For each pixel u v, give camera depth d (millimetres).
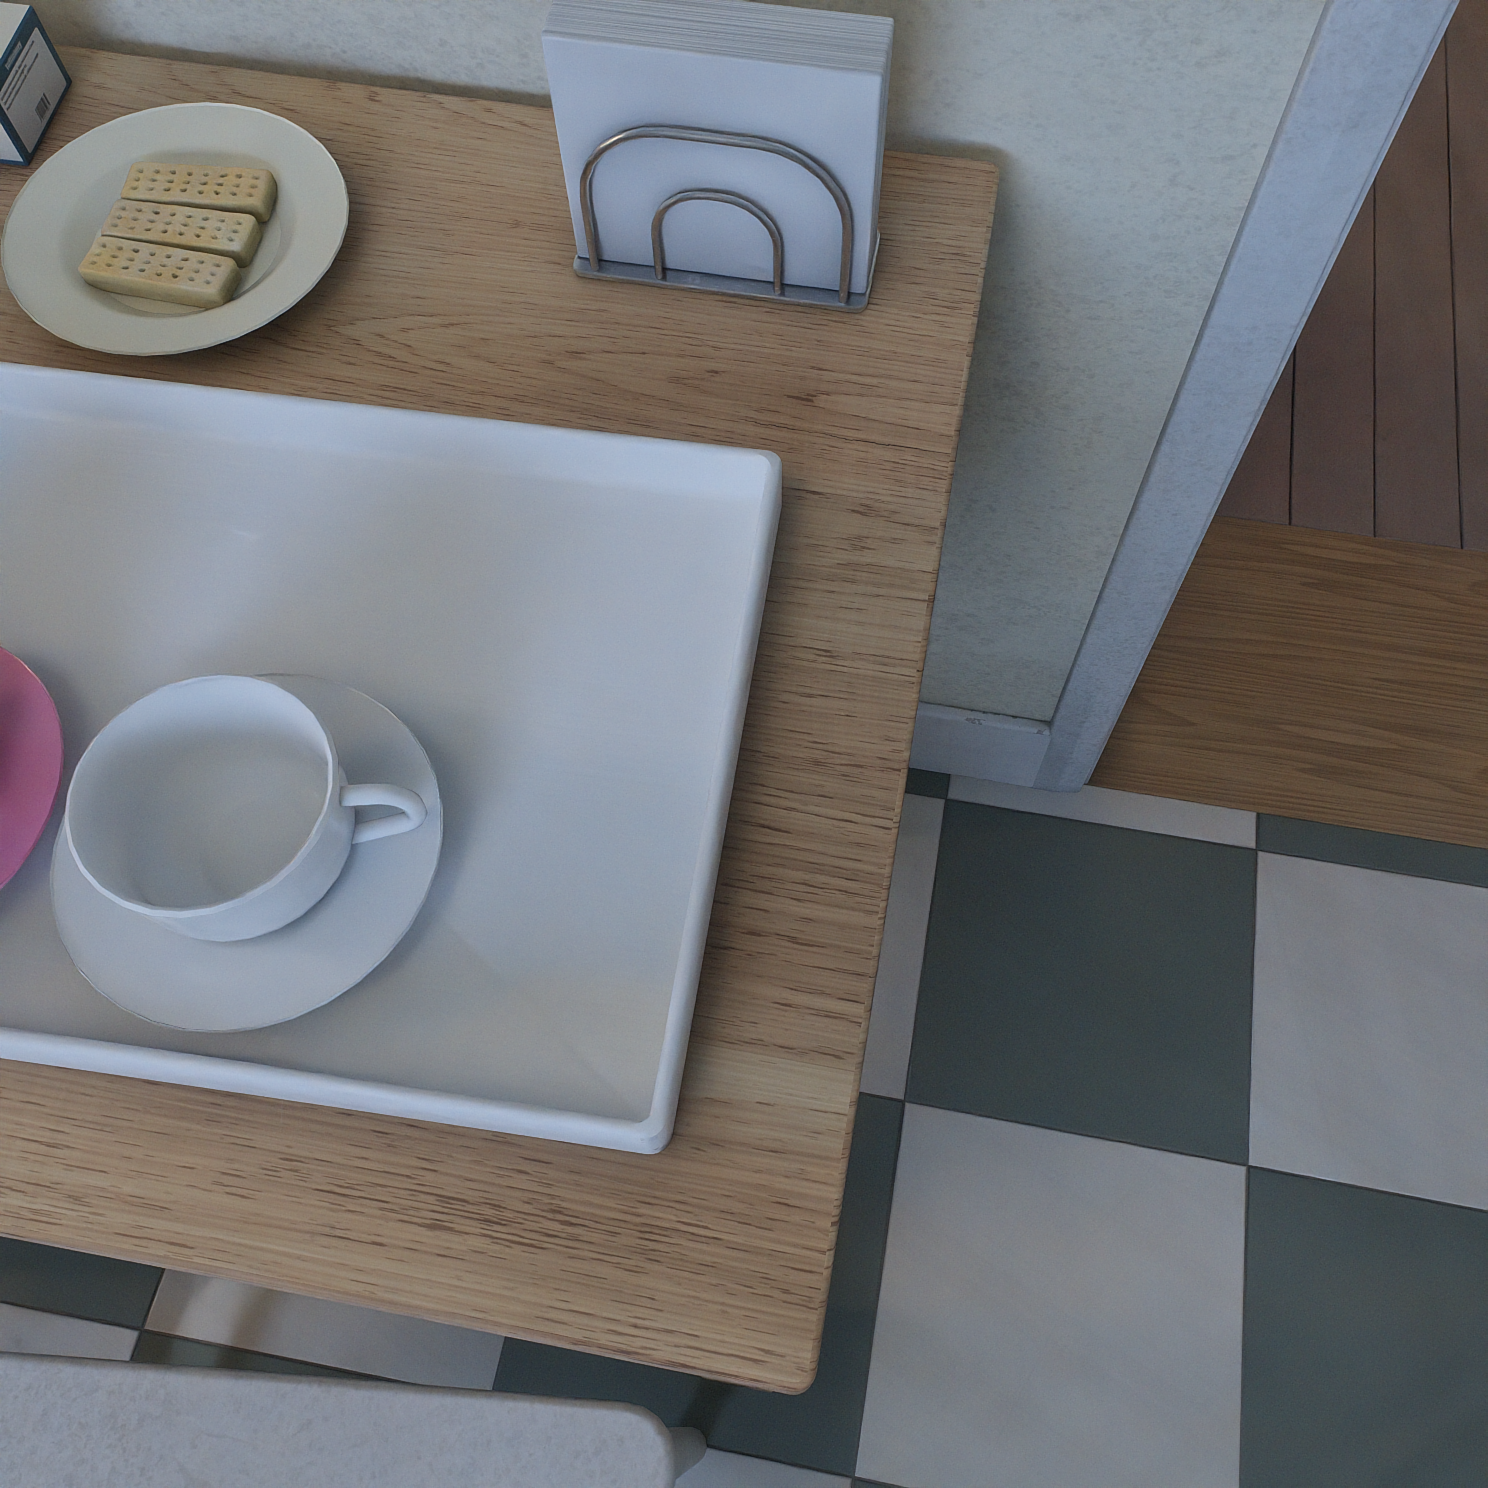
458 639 611
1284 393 1620
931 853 1374
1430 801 1391
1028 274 832
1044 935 1335
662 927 551
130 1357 1185
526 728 591
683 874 561
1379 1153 1242
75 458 658
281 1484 736
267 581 626
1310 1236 1212
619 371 684
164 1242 508
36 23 743
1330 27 652
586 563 628
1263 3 662
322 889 523
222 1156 521
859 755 590
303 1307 1199
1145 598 1079
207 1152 522
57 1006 541
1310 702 1441
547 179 743
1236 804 1392
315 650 610
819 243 674
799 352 688
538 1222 509
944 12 695
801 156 624
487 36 757
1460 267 1700
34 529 640
